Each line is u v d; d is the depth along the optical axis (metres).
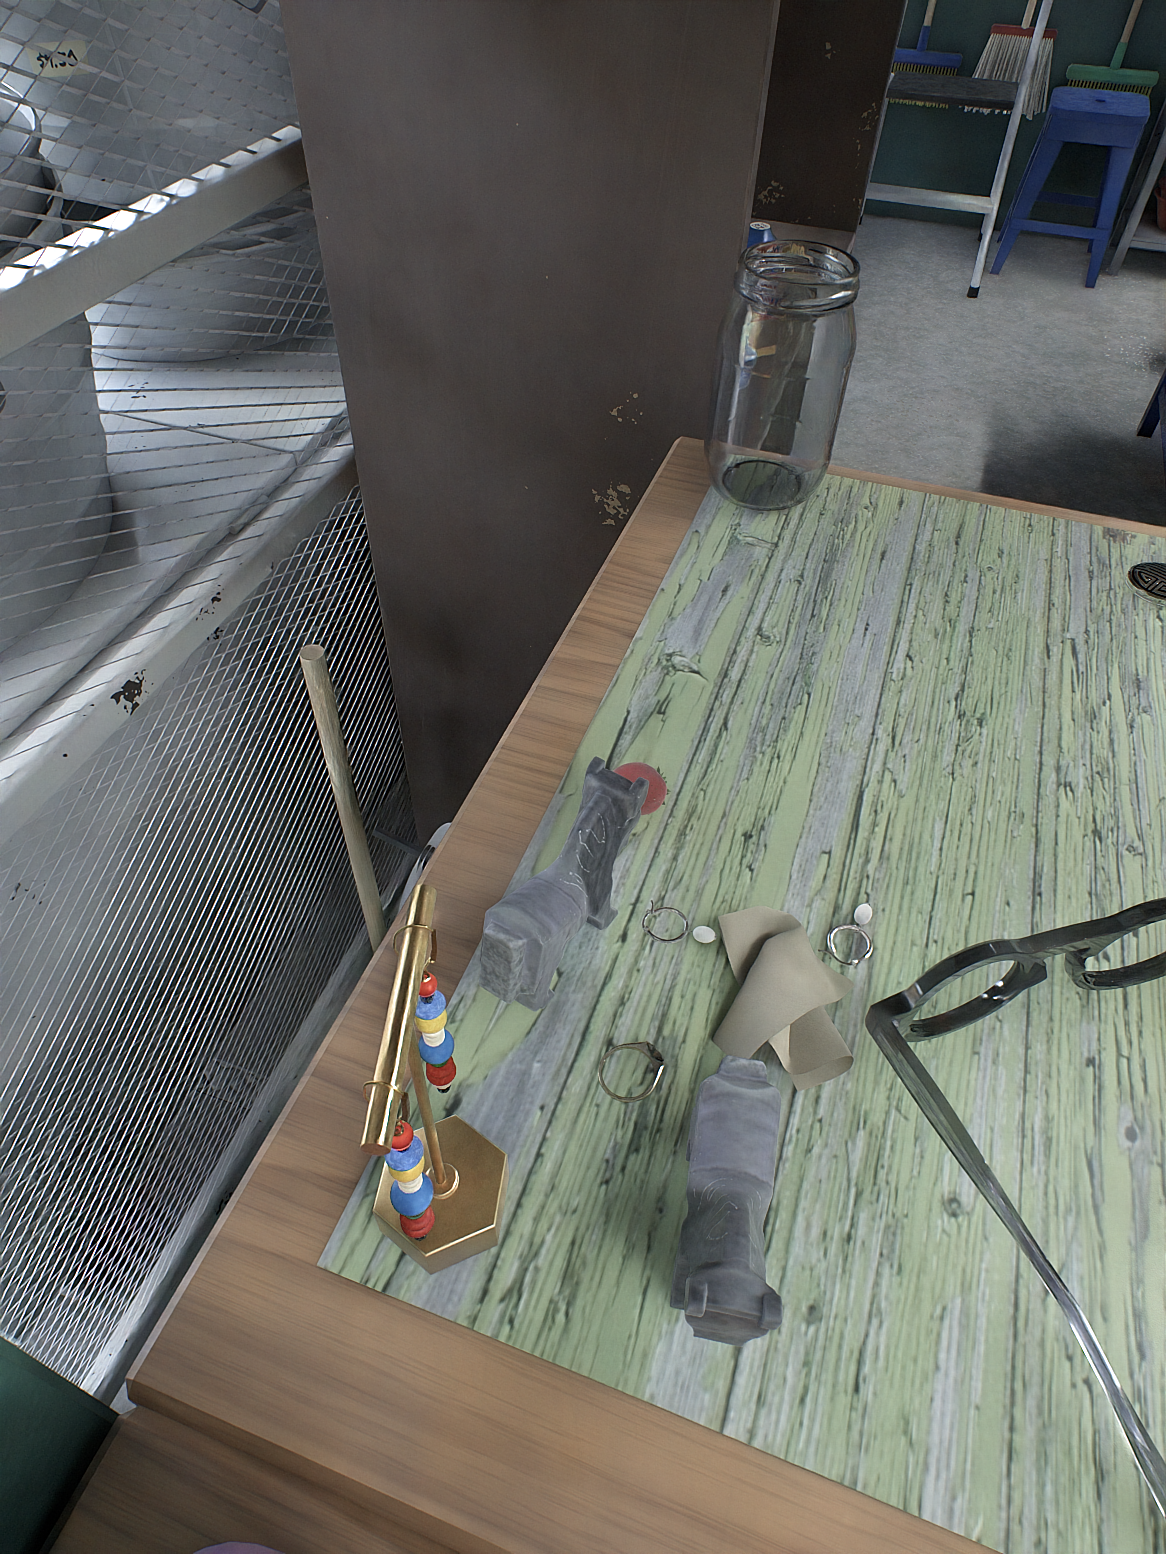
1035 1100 0.328
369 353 0.733
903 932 0.372
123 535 0.941
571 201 0.612
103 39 0.931
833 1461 0.260
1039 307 3.142
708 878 0.387
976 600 0.514
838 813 0.412
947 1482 0.257
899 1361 0.275
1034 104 3.268
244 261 1.091
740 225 0.589
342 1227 0.295
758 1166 0.272
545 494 0.767
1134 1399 0.271
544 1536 0.248
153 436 1.067
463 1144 0.295
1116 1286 0.290
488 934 0.315
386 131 0.621
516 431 0.737
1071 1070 0.336
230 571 0.824
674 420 0.689
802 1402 0.268
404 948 0.221
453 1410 0.266
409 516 0.828
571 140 0.588
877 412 2.653
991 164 3.466
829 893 0.383
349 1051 0.335
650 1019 0.344
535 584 0.834
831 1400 0.269
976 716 0.454
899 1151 0.315
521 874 0.386
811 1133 0.318
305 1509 0.251
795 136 1.206
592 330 0.664
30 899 0.835
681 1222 0.299
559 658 0.476
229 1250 0.291
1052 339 2.984
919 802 0.417
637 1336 0.278
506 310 0.674
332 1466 0.257
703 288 0.621
